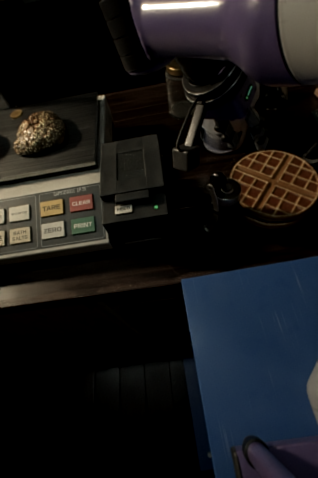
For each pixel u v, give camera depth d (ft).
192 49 0.490
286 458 0.812
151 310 2.768
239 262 1.577
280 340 1.233
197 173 1.954
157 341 4.299
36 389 4.187
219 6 0.397
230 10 0.379
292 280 1.360
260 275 1.395
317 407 1.039
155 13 0.494
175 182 1.940
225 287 1.389
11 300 1.654
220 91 0.850
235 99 0.884
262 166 1.743
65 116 1.863
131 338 3.645
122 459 3.614
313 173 1.660
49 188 1.634
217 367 1.214
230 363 1.215
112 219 1.397
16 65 9.503
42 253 1.568
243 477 0.804
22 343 3.202
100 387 4.080
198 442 3.560
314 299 1.301
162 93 2.489
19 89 8.677
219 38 0.425
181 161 0.928
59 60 9.262
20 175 1.636
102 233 1.544
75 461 3.673
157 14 0.492
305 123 2.055
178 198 1.865
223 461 1.051
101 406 3.954
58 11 11.350
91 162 1.603
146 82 7.898
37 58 9.548
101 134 1.817
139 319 3.139
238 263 1.574
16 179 1.699
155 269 1.627
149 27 0.520
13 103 8.316
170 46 0.521
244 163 1.780
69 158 1.644
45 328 2.720
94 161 1.605
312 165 1.819
